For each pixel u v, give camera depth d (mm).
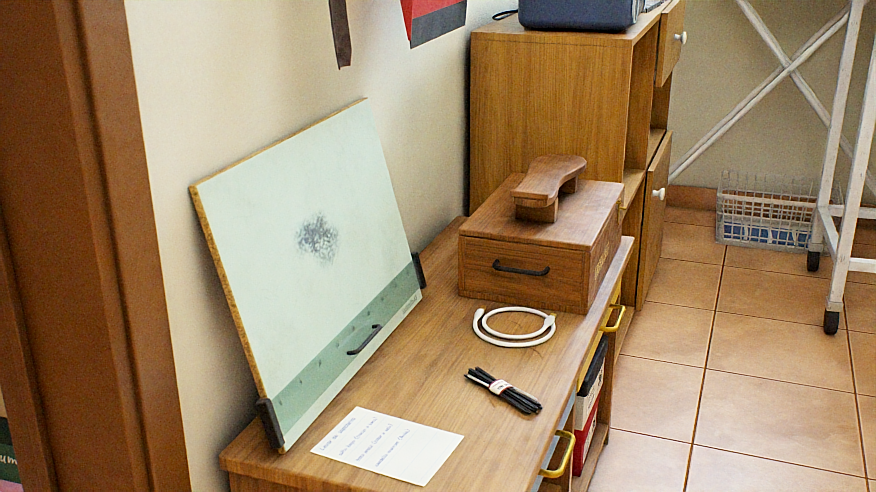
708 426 1857
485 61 1711
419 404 1119
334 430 1066
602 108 1664
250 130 1032
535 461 1008
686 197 3092
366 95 1324
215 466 1053
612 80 1639
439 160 1669
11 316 860
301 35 1117
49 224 815
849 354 2137
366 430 1066
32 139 785
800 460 1747
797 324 2282
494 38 1688
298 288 1082
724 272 2589
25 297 861
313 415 1080
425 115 1569
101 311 832
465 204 1858
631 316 2174
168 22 869
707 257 2693
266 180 1046
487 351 1245
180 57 893
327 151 1182
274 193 1058
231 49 976
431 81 1576
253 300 996
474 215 1423
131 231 837
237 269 976
